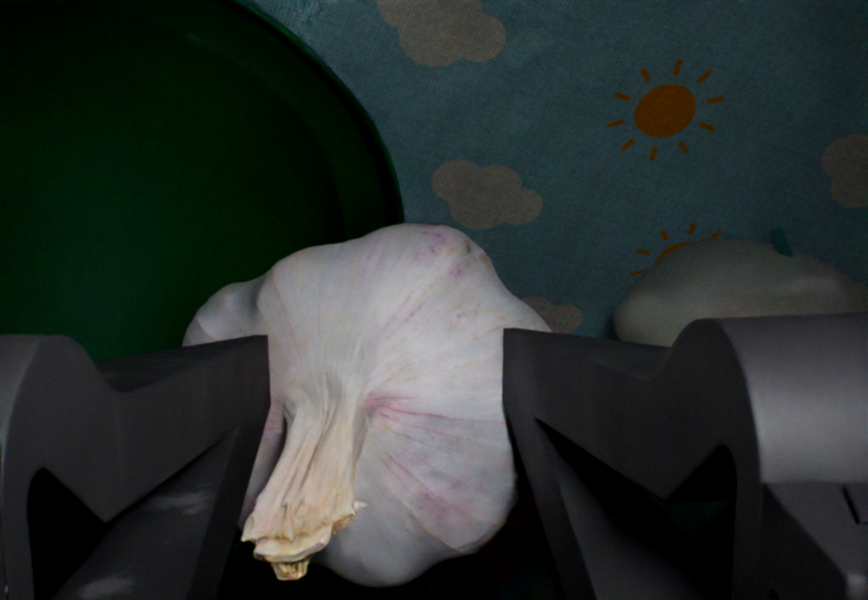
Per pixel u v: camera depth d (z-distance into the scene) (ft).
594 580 0.350
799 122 1.275
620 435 0.313
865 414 0.226
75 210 1.025
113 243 1.033
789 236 1.395
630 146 1.280
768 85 1.237
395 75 1.186
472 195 1.309
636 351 0.362
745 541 0.232
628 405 0.305
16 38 1.065
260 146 1.138
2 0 1.084
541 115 1.238
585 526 0.370
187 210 1.072
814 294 1.205
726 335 0.237
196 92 1.100
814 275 1.214
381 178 1.252
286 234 1.164
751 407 0.226
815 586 0.198
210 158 1.094
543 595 1.654
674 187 1.325
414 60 1.175
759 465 0.224
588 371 0.342
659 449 0.281
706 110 1.253
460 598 1.955
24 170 1.024
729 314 1.200
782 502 0.213
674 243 1.389
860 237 1.403
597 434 0.335
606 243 1.379
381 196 1.275
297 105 1.177
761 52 1.208
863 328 0.241
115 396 0.279
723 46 1.197
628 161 1.295
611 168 1.300
